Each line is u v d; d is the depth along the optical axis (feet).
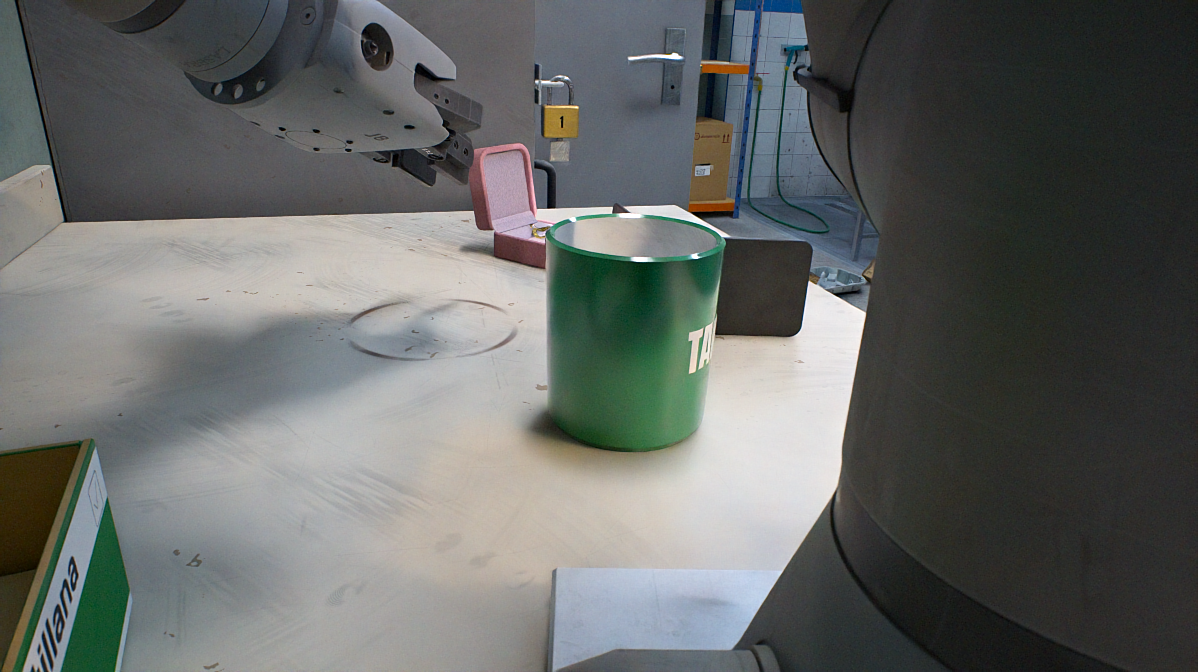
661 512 1.019
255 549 0.915
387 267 1.961
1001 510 0.332
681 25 5.206
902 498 0.381
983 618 0.351
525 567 0.905
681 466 1.128
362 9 1.136
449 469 1.095
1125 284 0.278
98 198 2.389
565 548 0.941
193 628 0.795
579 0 4.974
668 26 5.185
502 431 1.202
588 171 5.415
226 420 1.199
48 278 1.779
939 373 0.350
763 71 16.632
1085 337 0.292
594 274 1.051
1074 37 0.276
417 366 1.413
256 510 0.987
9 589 0.698
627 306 1.056
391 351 1.471
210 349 1.446
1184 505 0.286
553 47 5.040
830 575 0.453
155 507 0.984
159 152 2.392
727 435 1.220
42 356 1.388
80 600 0.636
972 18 0.317
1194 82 0.251
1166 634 0.303
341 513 0.988
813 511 1.035
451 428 1.205
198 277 1.828
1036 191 0.296
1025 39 0.292
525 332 1.589
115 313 1.594
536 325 1.628
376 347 1.486
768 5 16.120
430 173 1.644
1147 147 0.264
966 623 0.359
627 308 1.057
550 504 1.025
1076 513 0.309
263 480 1.050
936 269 0.346
